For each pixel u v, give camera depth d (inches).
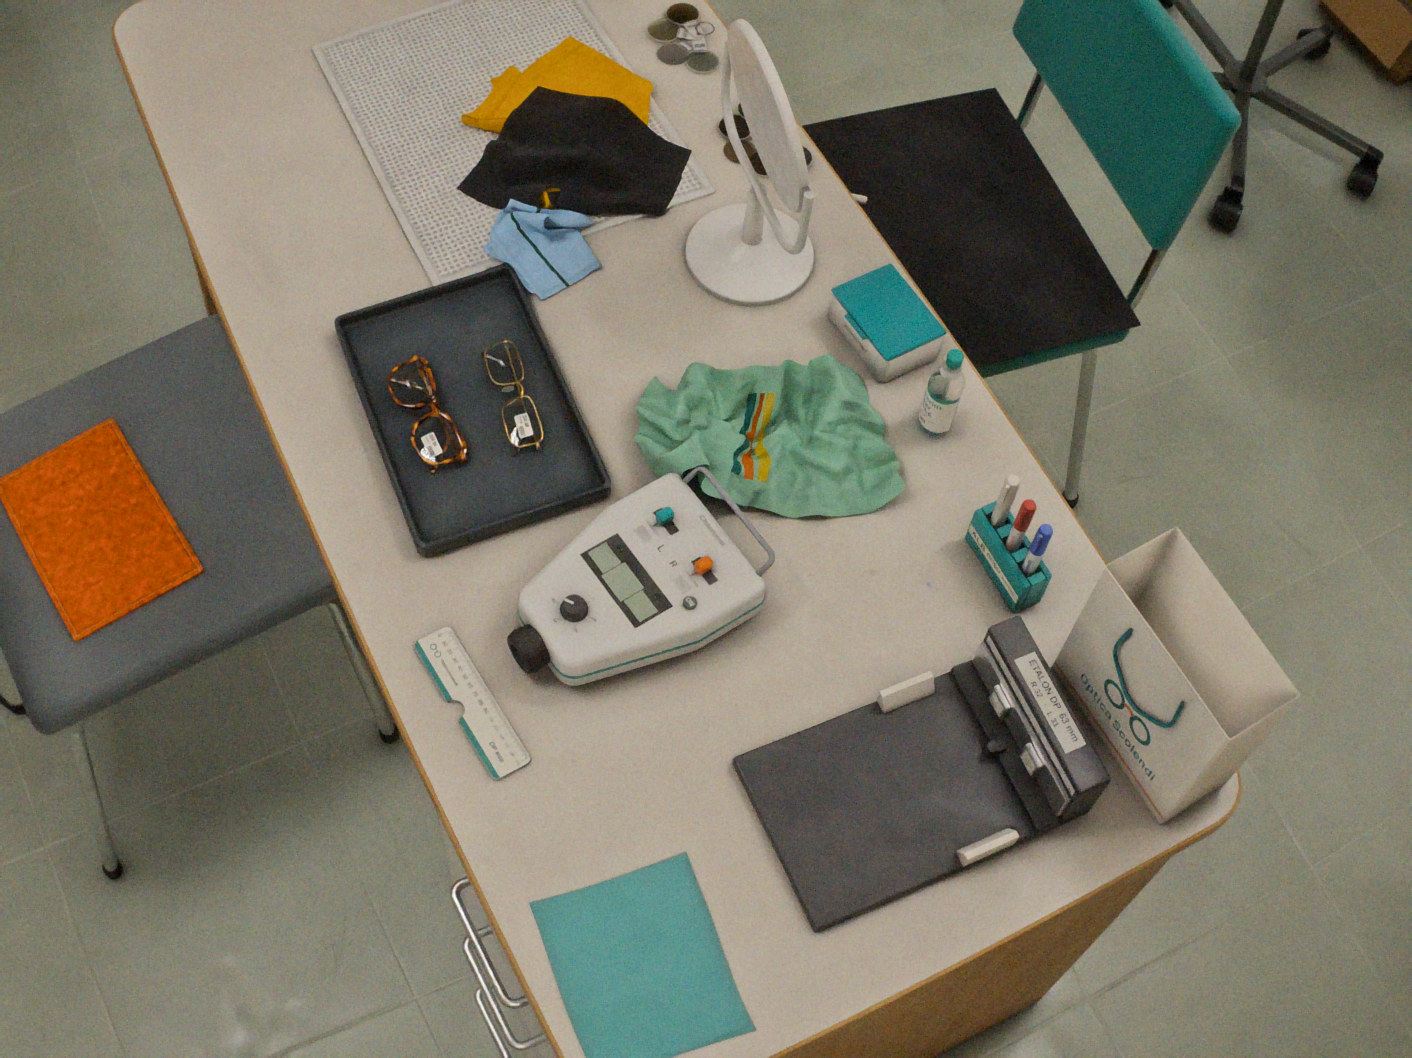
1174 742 58.33
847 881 59.66
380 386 69.07
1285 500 104.11
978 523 65.66
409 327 70.60
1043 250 88.72
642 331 71.42
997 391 106.80
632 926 58.74
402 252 72.88
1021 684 60.62
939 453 69.26
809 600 65.63
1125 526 102.45
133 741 91.99
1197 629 60.32
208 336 83.18
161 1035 83.90
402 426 68.18
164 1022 84.26
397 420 68.31
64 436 79.88
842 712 63.40
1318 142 120.36
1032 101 92.78
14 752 91.10
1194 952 89.25
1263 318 111.31
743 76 66.78
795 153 62.96
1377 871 91.95
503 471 67.39
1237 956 89.20
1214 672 60.40
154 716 92.82
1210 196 116.54
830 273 73.52
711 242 73.24
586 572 63.18
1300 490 104.56
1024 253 88.52
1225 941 89.62
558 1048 56.62
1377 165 115.97
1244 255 114.00
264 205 73.89
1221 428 106.52
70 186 111.54
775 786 61.31
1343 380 109.20
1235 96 118.21
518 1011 73.30
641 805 61.17
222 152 75.39
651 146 76.09
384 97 77.27
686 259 73.21
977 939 59.27
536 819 60.68
